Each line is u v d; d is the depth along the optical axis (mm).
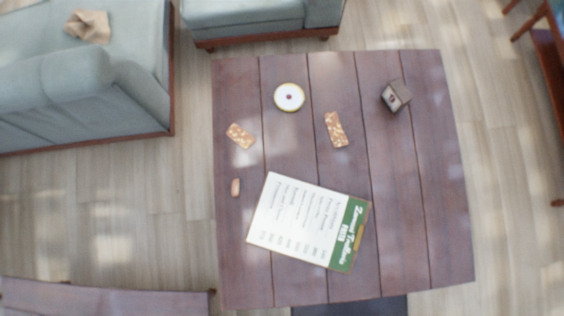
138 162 1711
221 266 893
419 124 978
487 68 1839
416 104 991
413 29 1883
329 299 876
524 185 1695
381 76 1009
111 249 1616
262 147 961
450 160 956
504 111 1784
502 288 1579
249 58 1018
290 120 978
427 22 1895
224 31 1597
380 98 994
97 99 1127
